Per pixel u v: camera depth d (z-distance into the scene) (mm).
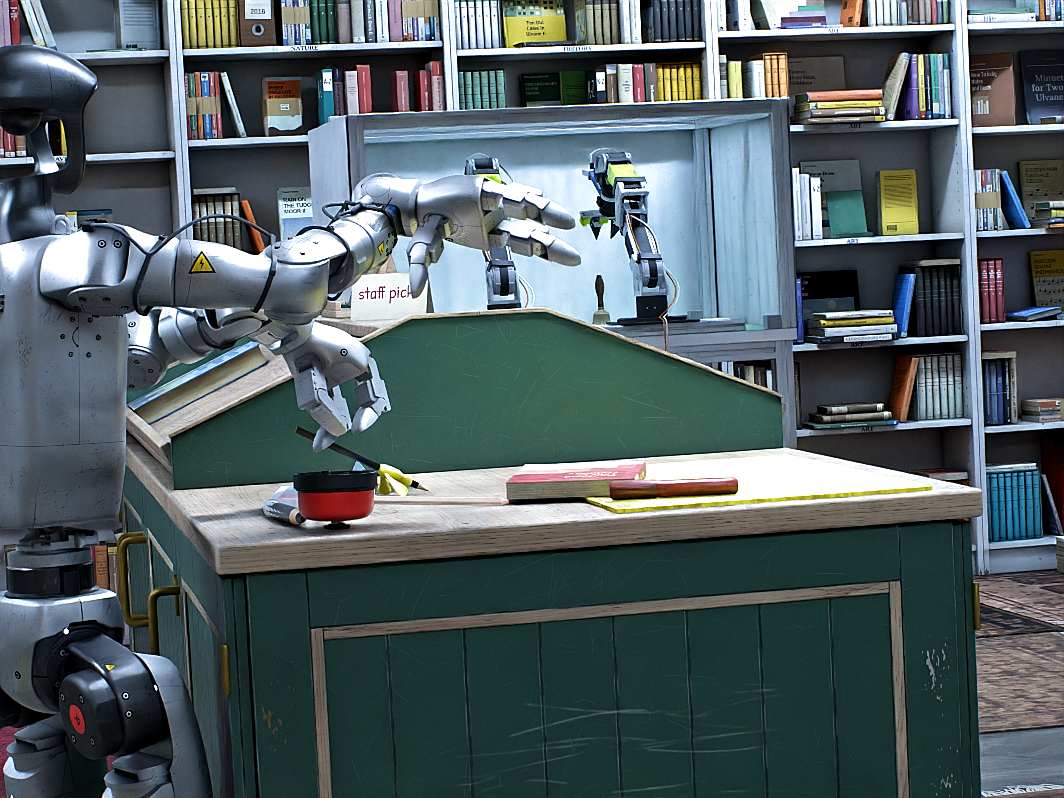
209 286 2460
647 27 7733
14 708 2677
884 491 2658
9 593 2591
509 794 2588
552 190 7390
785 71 7768
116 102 7565
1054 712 5672
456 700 2572
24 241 2510
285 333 2746
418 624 2556
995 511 7973
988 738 5440
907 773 2676
